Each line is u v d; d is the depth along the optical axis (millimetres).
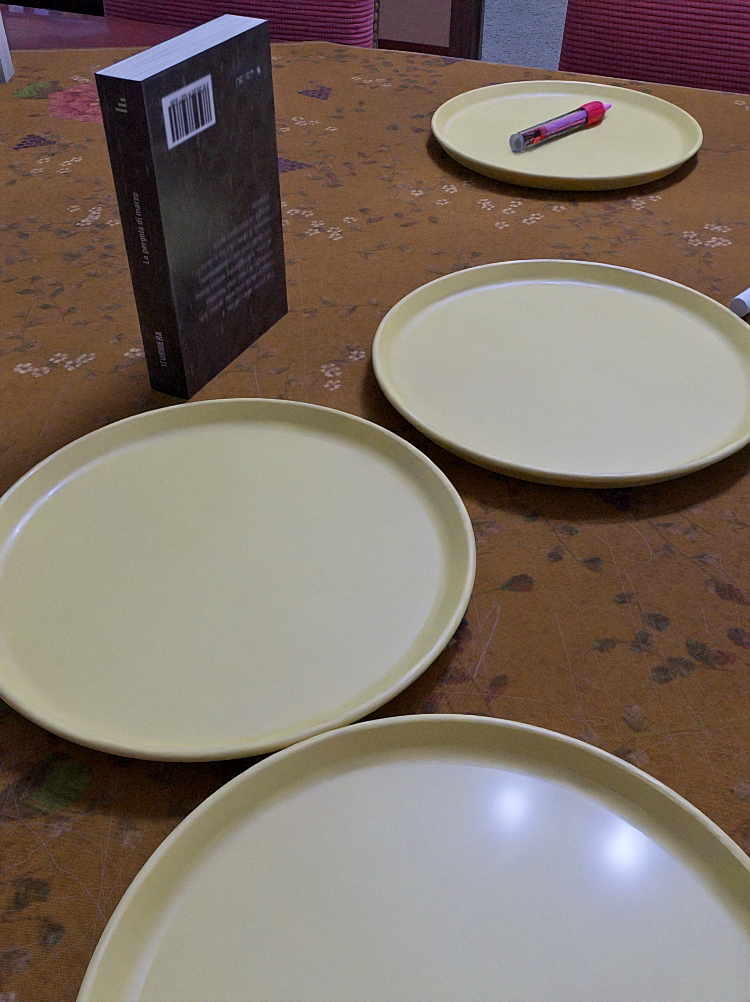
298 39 1359
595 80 1150
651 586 528
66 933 386
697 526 564
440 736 434
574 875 392
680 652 493
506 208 891
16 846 414
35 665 475
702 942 371
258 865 396
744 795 431
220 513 559
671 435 612
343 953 369
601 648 495
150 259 601
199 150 592
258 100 632
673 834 402
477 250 828
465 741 434
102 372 690
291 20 1349
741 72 1151
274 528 549
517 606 517
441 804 416
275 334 727
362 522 552
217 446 607
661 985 359
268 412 621
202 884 390
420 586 514
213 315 659
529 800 417
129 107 540
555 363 675
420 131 1037
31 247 837
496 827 408
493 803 416
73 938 384
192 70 563
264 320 722
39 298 770
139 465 593
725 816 423
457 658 491
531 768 428
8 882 402
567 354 684
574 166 941
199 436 615
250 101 624
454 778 426
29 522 554
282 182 938
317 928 376
